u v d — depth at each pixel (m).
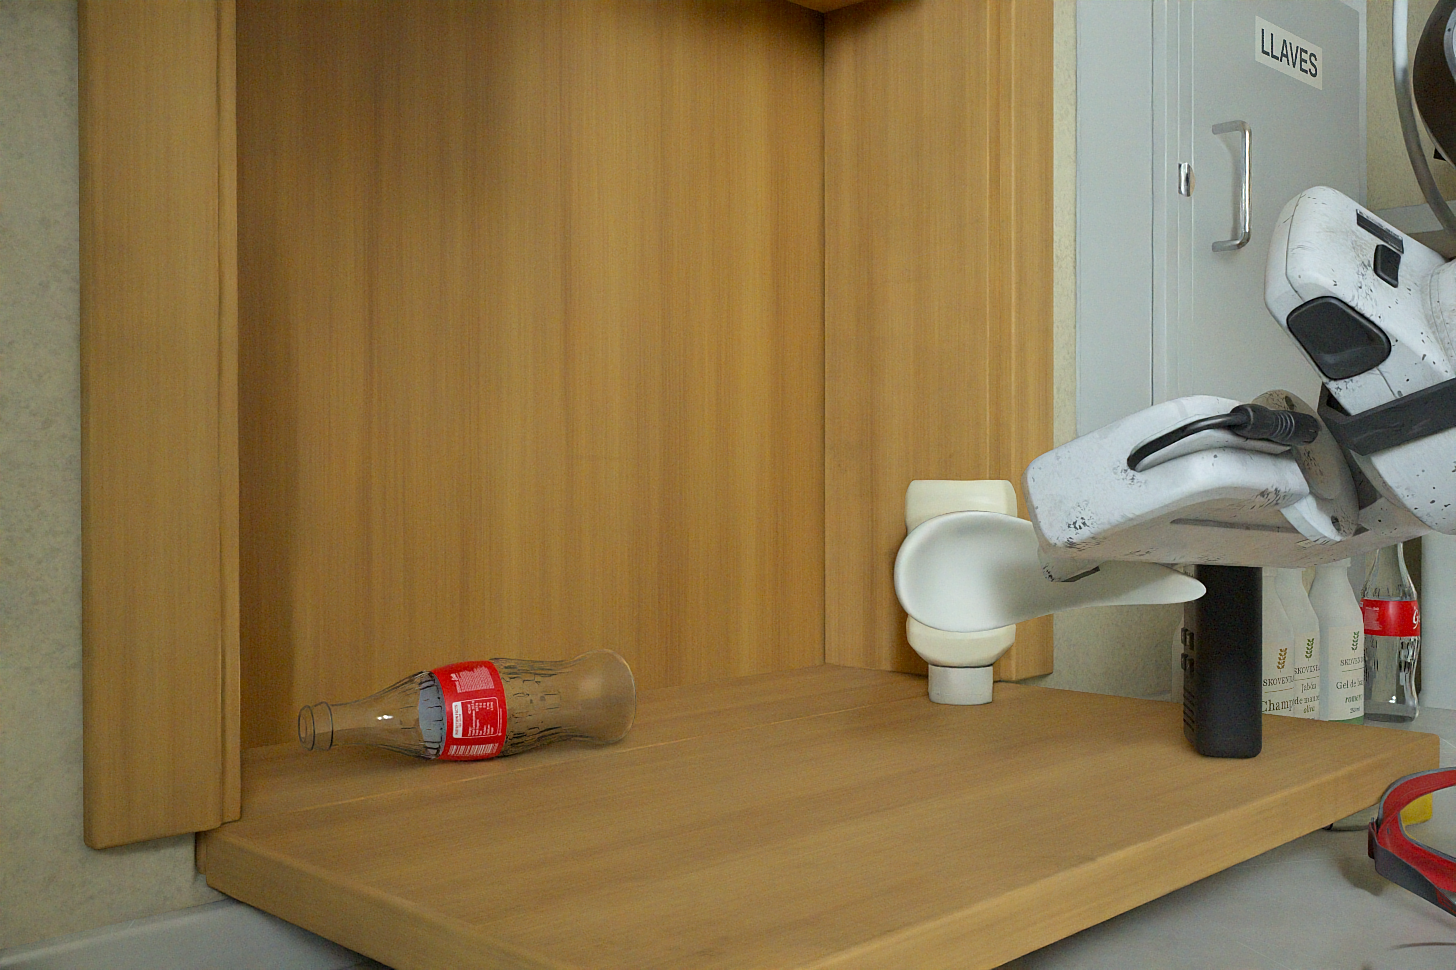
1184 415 0.488
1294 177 1.207
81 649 0.578
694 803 0.656
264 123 0.801
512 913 0.492
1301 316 0.476
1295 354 1.211
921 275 1.063
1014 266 1.024
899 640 1.080
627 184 0.991
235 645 0.623
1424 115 0.496
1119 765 0.738
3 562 0.557
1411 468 0.483
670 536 1.022
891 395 1.083
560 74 0.949
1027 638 1.038
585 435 0.966
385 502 0.857
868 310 1.098
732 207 1.064
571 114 0.956
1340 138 1.274
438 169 0.882
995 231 1.027
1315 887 0.770
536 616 0.938
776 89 1.097
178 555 0.592
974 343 1.030
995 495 0.922
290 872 0.561
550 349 0.944
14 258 0.559
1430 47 0.487
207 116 0.600
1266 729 0.840
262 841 0.590
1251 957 0.659
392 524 0.861
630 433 0.994
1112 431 0.500
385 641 0.858
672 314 1.022
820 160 1.134
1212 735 0.753
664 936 0.468
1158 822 0.618
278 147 0.807
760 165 1.085
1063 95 1.093
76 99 0.576
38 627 0.567
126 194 0.576
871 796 0.669
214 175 0.602
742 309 1.072
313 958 0.633
